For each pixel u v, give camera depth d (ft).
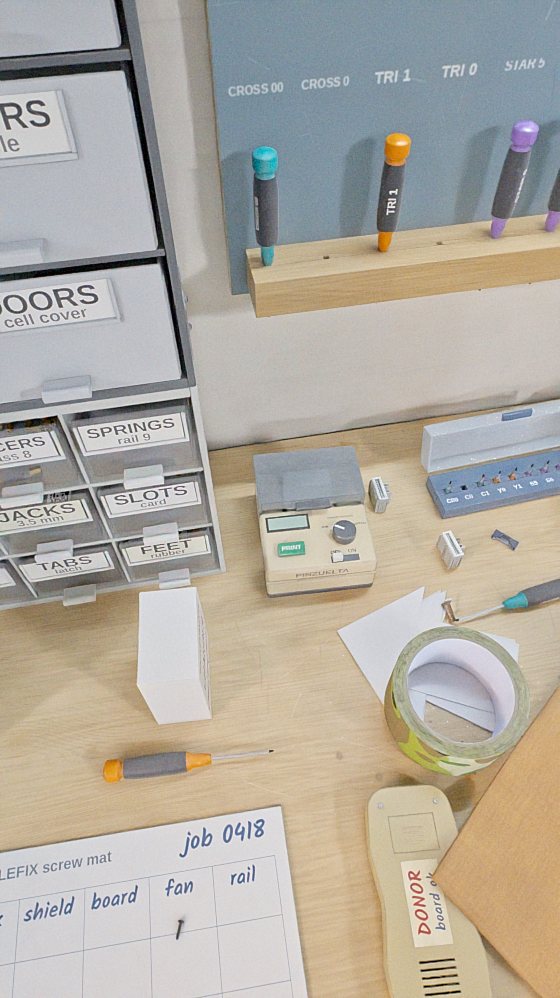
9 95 0.853
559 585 1.893
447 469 2.228
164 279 1.138
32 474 1.534
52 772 1.649
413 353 2.114
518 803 1.569
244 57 1.284
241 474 2.225
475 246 1.621
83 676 1.801
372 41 1.304
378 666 1.796
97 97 0.875
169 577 1.897
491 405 2.407
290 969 1.393
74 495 1.835
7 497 1.458
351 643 1.838
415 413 2.363
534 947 1.392
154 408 1.692
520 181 1.507
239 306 1.836
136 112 1.027
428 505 2.137
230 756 1.638
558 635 1.857
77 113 0.886
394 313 1.963
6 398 1.268
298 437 2.349
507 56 1.375
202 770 1.648
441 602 1.913
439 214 1.651
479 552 2.026
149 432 1.418
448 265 1.602
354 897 1.479
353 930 1.441
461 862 1.456
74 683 1.789
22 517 1.576
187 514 1.791
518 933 1.401
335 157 1.481
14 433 1.645
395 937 1.386
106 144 0.925
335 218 1.605
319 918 1.456
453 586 1.956
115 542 1.776
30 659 1.832
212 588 1.961
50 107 0.873
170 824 1.567
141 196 0.995
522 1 1.296
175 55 1.310
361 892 1.485
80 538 1.748
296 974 1.388
